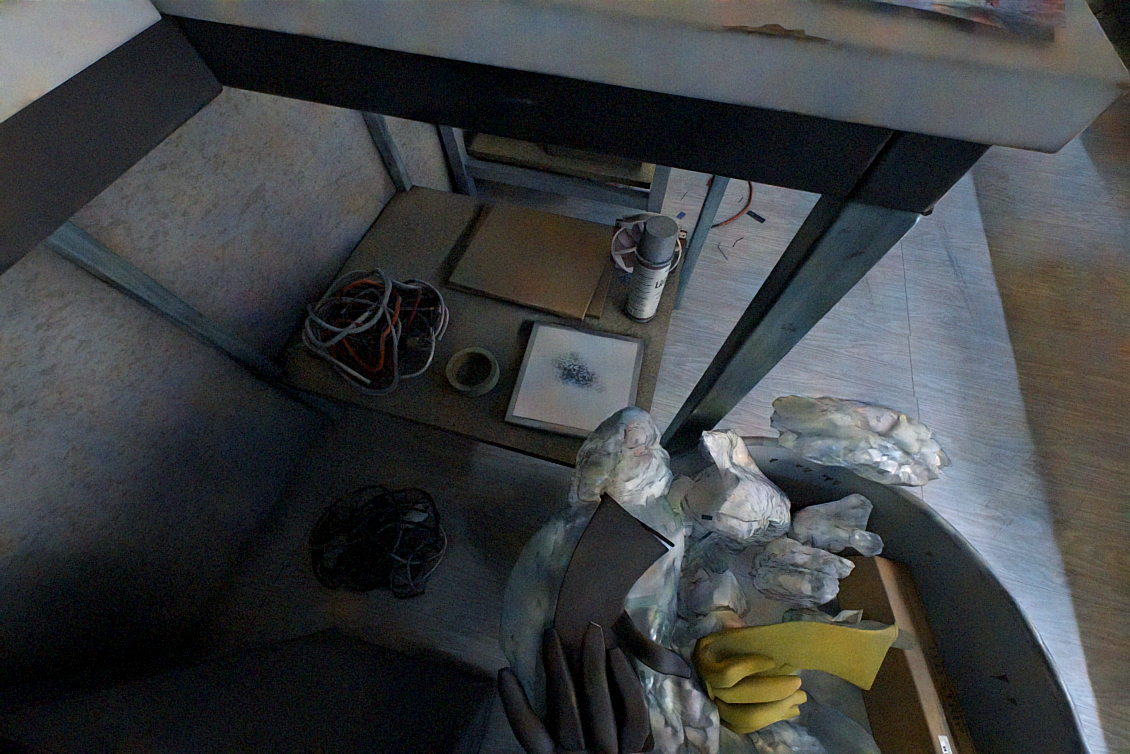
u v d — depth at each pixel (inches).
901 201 5.51
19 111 4.87
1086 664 27.28
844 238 6.24
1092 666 27.23
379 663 23.91
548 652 9.00
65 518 19.44
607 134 5.82
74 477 19.37
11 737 10.94
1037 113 4.04
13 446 17.11
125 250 19.06
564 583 10.34
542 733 8.52
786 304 7.82
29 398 17.21
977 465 33.44
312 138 27.09
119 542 21.98
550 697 9.54
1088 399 36.15
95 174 5.65
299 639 24.38
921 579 15.22
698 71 4.52
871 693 12.91
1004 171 50.20
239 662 18.98
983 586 13.02
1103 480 32.89
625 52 4.56
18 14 4.47
